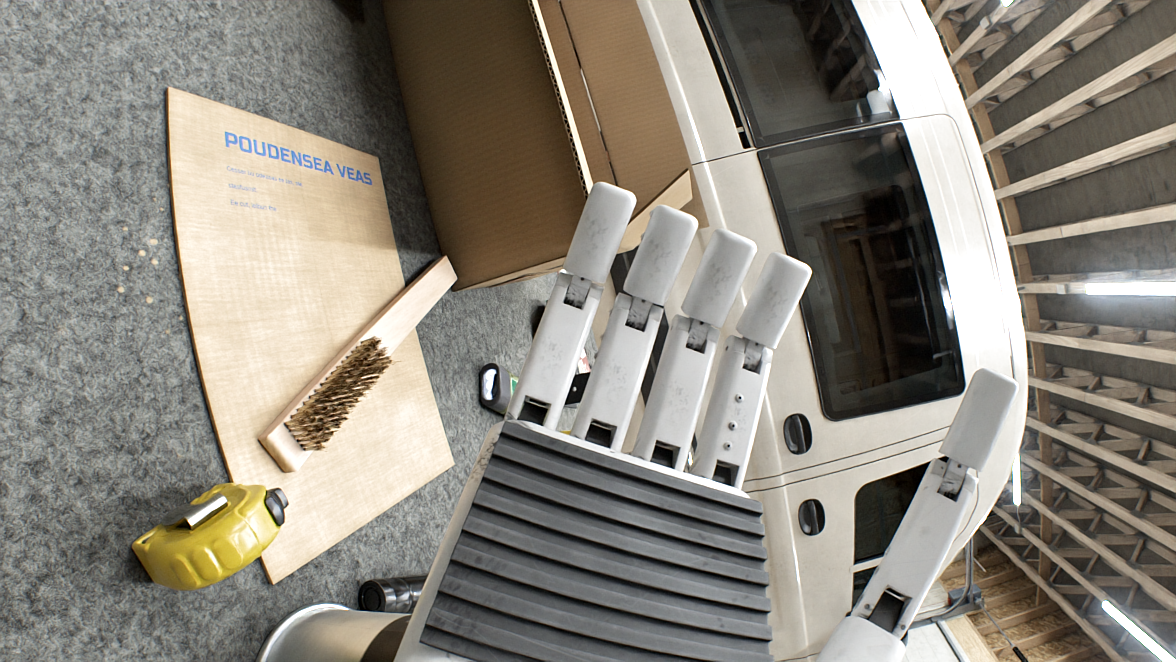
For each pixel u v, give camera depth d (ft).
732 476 0.454
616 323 0.466
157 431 0.570
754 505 0.385
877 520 17.889
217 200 0.746
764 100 11.771
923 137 5.822
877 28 5.778
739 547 0.347
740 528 0.362
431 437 1.272
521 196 1.485
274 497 0.583
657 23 6.339
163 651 0.462
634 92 2.025
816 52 10.827
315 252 0.996
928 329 10.225
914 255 10.116
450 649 0.236
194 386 0.654
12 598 0.304
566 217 1.465
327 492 0.870
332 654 0.590
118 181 0.555
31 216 0.414
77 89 0.476
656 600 0.299
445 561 0.294
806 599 6.588
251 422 0.741
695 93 6.350
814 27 10.465
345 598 0.834
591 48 2.010
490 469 0.337
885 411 6.167
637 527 0.339
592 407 0.440
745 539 0.360
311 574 0.778
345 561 0.870
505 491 0.332
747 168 6.302
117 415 0.511
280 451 0.754
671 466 0.443
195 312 0.672
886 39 5.786
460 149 1.501
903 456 6.182
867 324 10.560
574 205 1.453
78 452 0.441
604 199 0.437
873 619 0.327
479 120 1.468
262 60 0.898
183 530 0.477
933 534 0.344
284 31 0.975
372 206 1.241
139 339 0.570
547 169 1.450
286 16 0.984
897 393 6.149
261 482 0.727
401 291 1.300
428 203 1.564
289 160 0.951
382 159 1.348
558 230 1.478
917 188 5.876
